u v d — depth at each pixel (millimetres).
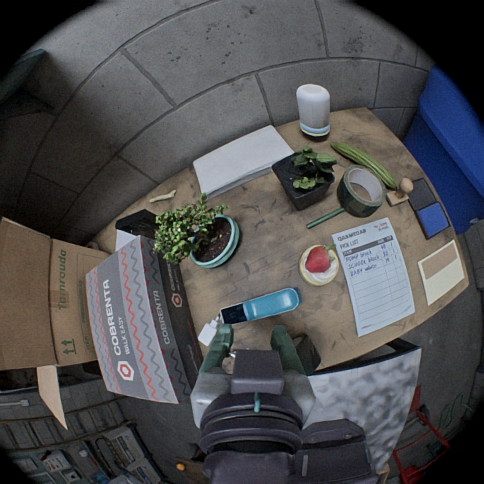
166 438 1276
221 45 164
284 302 265
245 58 201
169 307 351
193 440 1169
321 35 110
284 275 348
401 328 229
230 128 401
